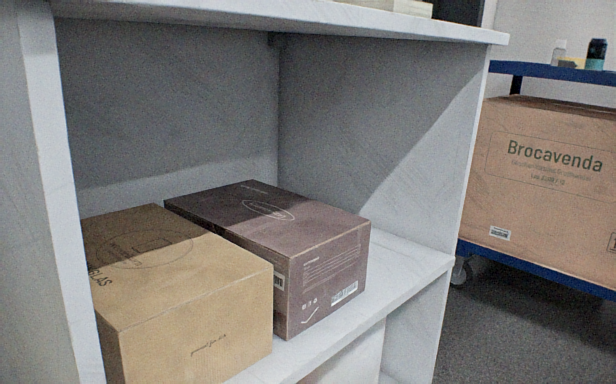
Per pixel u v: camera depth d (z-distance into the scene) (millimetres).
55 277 296
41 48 246
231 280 468
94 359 327
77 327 310
